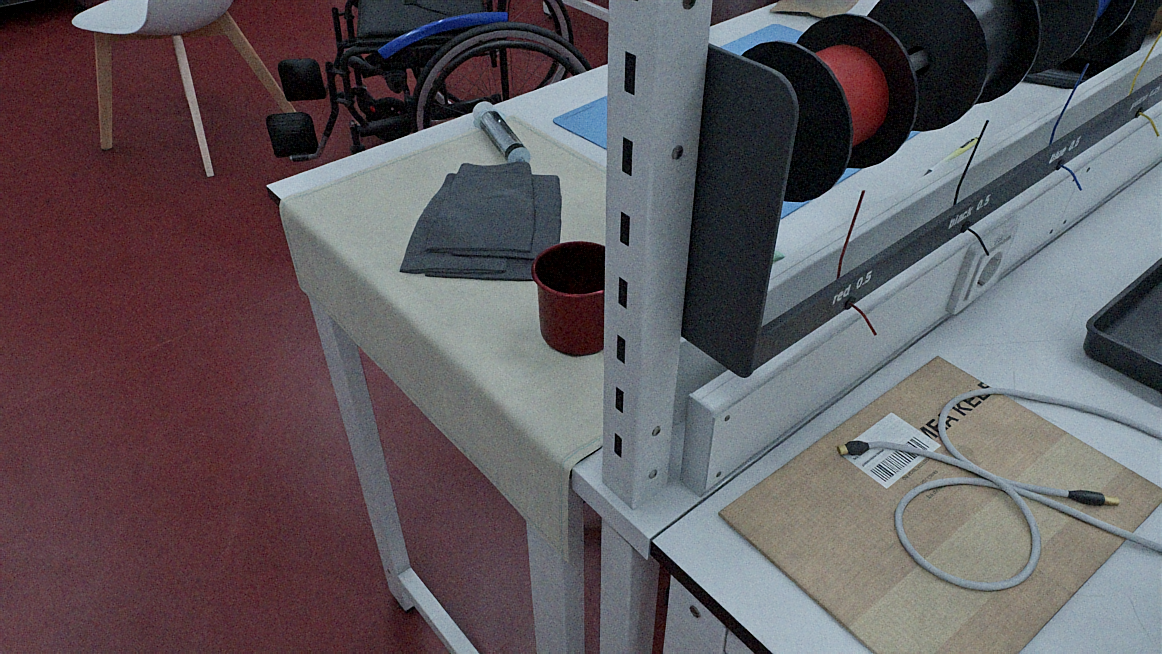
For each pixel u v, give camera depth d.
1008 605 0.612
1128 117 0.815
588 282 0.851
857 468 0.707
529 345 0.831
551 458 0.729
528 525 0.867
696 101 0.472
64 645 1.567
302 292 2.358
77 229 2.594
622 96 0.468
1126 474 0.703
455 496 1.817
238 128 3.092
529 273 0.912
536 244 0.935
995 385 0.788
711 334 0.569
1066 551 0.647
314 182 1.067
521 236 0.937
